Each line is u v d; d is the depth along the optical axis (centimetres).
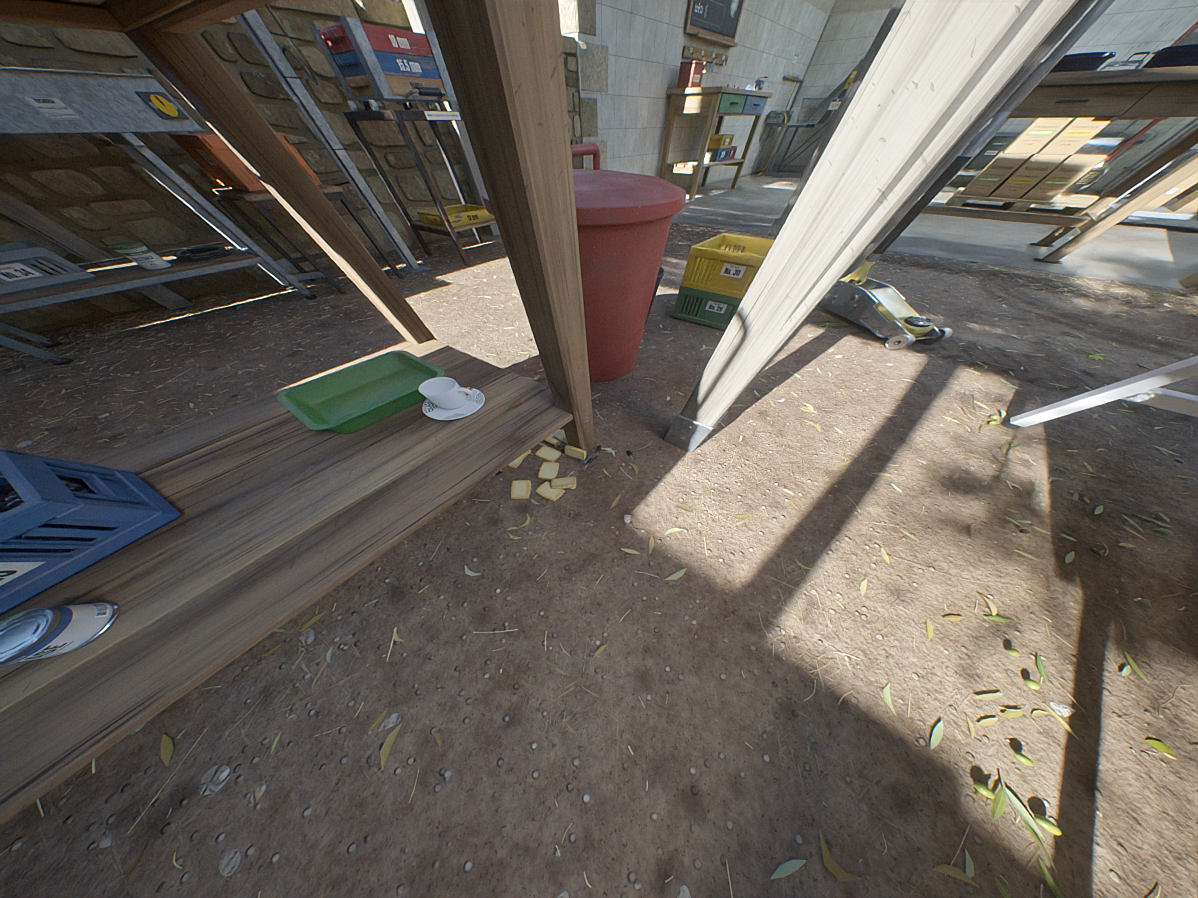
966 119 17.7
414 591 52.3
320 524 39.0
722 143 298.6
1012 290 144.3
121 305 127.1
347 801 36.1
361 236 170.1
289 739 39.8
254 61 113.2
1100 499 64.7
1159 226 228.5
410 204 177.9
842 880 32.1
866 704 42.0
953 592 51.9
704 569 54.7
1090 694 42.6
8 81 71.1
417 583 53.2
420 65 114.1
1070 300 136.0
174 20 25.6
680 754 38.8
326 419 50.8
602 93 215.5
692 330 117.4
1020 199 242.3
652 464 71.6
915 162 19.8
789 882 32.2
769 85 350.4
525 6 13.9
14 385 94.1
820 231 25.4
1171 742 39.3
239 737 40.0
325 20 118.7
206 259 112.6
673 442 74.4
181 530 37.7
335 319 125.1
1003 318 123.6
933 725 40.5
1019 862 33.0
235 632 30.1
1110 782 37.0
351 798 36.3
